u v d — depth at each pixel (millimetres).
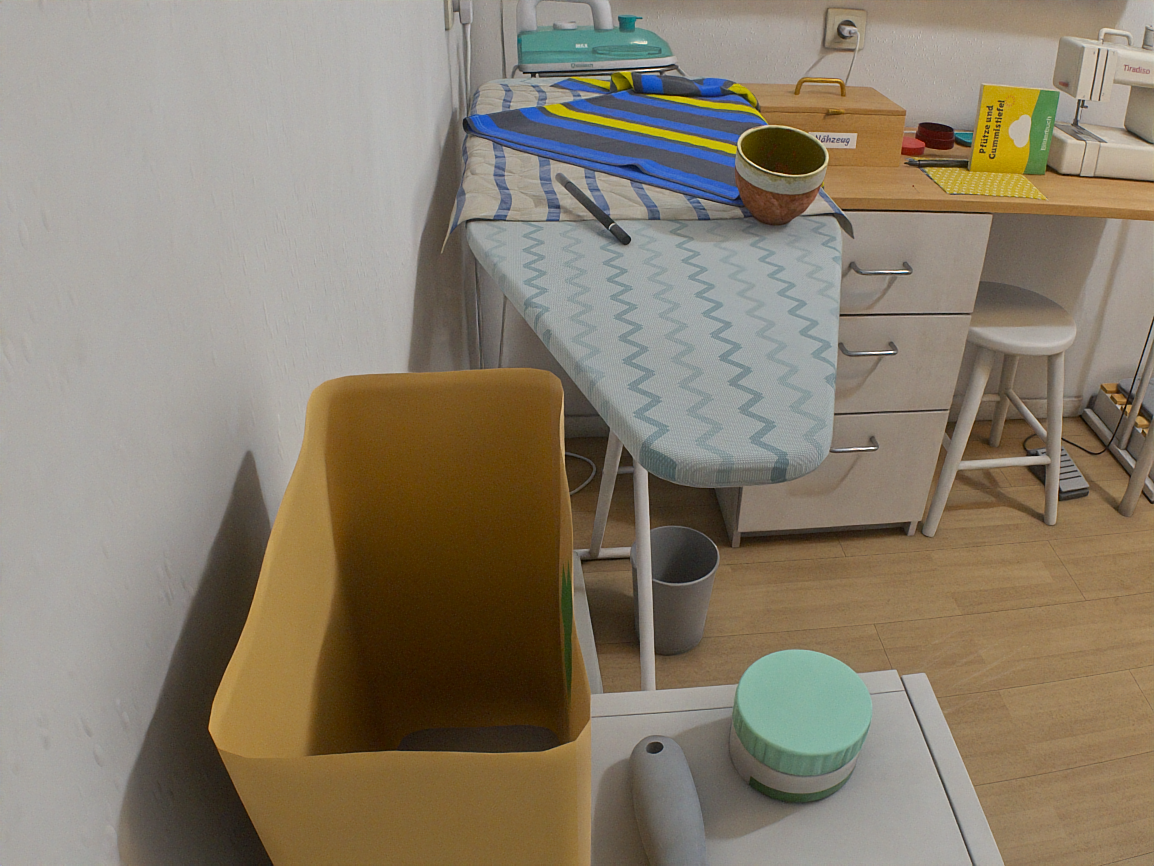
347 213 558
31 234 184
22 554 178
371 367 633
